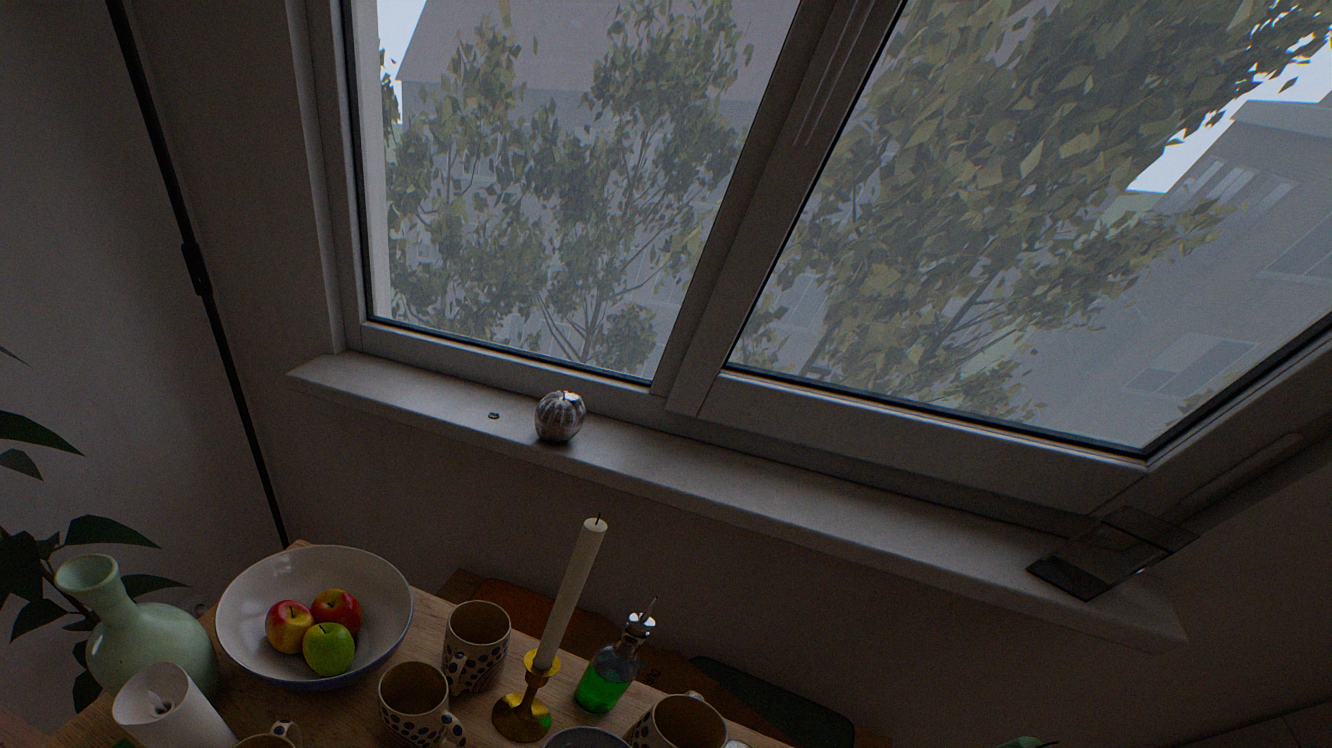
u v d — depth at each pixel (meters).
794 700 0.920
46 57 0.649
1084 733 0.761
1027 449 0.577
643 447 0.757
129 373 0.915
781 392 0.657
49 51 0.649
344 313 0.920
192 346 0.995
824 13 0.450
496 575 1.186
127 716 0.411
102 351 0.860
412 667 0.504
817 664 0.913
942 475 0.635
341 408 1.048
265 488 1.068
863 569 0.750
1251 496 0.516
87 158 0.729
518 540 1.067
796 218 0.557
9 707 1.007
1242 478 0.523
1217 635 0.598
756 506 0.664
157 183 0.818
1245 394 0.486
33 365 0.785
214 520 1.248
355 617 0.581
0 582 0.605
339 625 0.546
